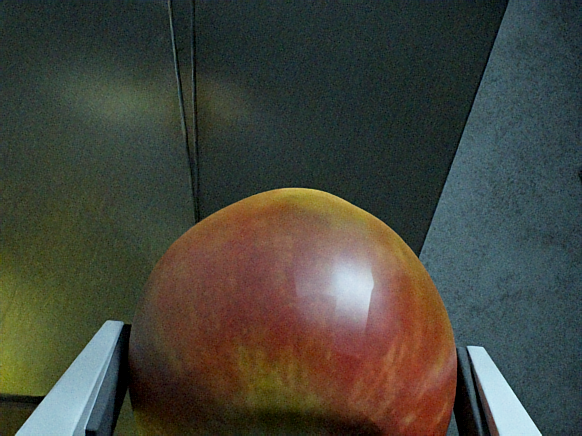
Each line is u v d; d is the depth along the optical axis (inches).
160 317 5.64
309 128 16.87
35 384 17.03
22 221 16.39
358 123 17.00
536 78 54.25
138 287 16.97
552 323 57.68
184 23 16.14
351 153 17.09
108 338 6.14
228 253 5.68
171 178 16.66
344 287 5.43
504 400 5.71
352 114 16.95
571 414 59.28
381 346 5.36
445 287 56.01
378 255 5.71
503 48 53.56
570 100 54.87
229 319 5.36
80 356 5.85
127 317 17.05
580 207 56.38
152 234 16.81
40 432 4.93
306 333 5.27
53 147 16.21
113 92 16.19
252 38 16.38
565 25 53.87
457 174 54.67
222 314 5.39
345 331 5.30
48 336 16.89
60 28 15.82
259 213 6.01
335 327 5.30
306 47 16.57
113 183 16.51
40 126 16.10
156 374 5.53
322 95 16.79
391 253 5.80
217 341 5.33
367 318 5.37
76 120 16.18
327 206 6.12
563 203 56.14
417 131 17.20
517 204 55.67
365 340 5.32
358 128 17.02
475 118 54.15
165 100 16.36
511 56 53.74
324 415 5.27
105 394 5.61
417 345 5.55
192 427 5.41
